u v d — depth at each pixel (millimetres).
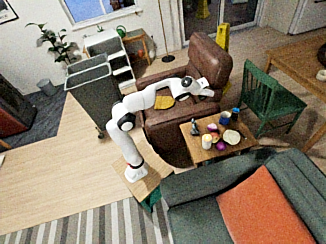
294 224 733
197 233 1092
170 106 1807
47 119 2828
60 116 2815
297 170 852
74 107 2913
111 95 1895
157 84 1043
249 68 1439
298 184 803
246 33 3513
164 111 1800
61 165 2165
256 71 1355
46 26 2749
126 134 1105
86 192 1866
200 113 1554
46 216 1772
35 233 1675
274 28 3431
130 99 945
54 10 2622
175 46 3494
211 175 1142
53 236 1628
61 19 2728
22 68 3134
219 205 1138
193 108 1568
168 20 3109
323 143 1744
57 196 1897
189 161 1885
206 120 1502
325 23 3030
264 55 2906
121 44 2601
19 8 2500
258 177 909
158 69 3206
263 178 889
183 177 1168
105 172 1985
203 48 1494
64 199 1858
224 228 1085
